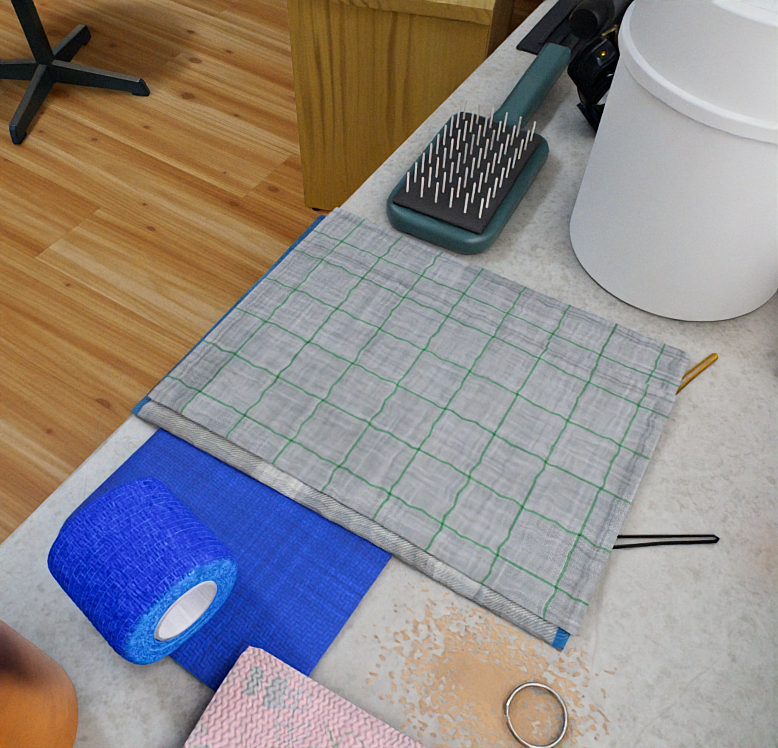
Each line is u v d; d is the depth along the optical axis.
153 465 0.347
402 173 0.489
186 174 1.649
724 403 0.384
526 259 0.444
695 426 0.374
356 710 0.278
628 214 0.384
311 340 0.391
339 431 0.357
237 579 0.315
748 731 0.288
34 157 1.666
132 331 1.370
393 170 0.491
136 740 0.279
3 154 1.668
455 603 0.315
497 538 0.329
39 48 1.732
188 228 1.544
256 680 0.280
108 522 0.271
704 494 0.351
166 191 1.612
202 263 1.484
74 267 1.464
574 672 0.299
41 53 1.742
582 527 0.333
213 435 0.355
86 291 1.427
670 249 0.380
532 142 0.484
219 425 0.356
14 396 1.274
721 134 0.323
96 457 0.352
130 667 0.295
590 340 0.404
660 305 0.411
